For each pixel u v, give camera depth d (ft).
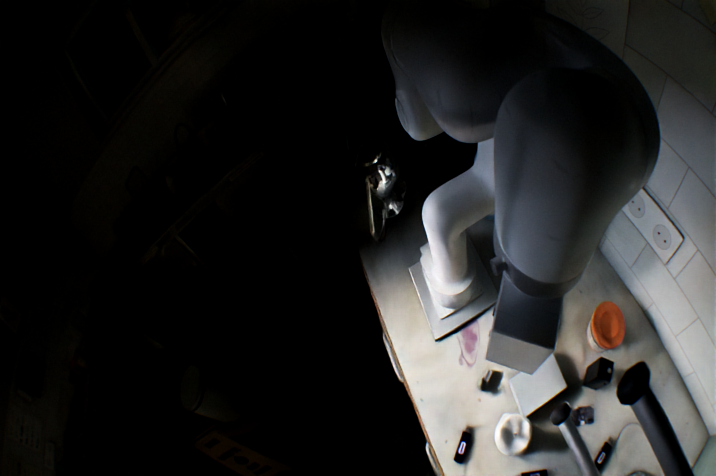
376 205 2.810
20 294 1.900
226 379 5.589
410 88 1.005
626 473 0.977
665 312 1.240
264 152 4.691
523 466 1.349
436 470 1.724
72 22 2.413
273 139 4.638
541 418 1.477
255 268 6.213
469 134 0.591
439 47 0.563
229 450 3.299
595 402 1.361
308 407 4.807
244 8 4.567
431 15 0.638
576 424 1.343
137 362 5.575
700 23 0.494
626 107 0.306
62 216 3.944
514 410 1.580
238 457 3.438
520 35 0.505
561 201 0.321
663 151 1.018
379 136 3.620
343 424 4.473
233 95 5.504
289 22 5.201
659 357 1.251
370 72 4.758
